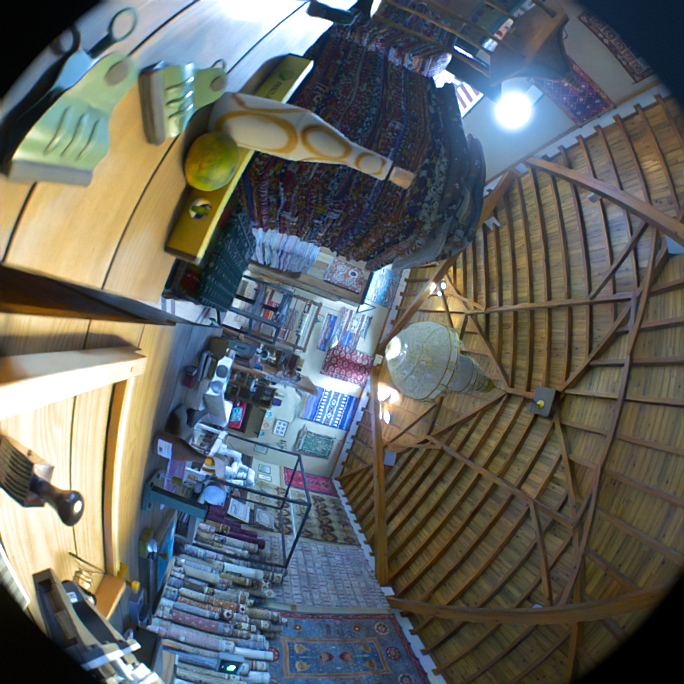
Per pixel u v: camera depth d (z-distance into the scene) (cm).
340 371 875.6
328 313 867.3
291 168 94.8
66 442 24.7
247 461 781.3
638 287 240.7
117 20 6.3
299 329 821.8
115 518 37.7
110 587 31.6
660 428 171.8
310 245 378.9
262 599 289.7
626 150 215.5
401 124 106.2
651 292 219.9
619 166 238.9
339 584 387.2
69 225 14.7
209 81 18.1
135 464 52.1
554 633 147.5
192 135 26.5
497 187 496.9
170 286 83.1
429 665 216.4
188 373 84.7
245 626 198.7
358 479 783.4
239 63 25.0
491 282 595.4
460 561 347.4
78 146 9.9
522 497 330.6
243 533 417.6
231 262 107.0
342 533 566.0
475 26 59.3
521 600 216.5
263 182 98.0
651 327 215.8
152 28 9.6
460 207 118.5
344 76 99.4
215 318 437.8
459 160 110.8
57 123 7.1
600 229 305.5
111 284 24.3
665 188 171.7
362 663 215.2
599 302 309.8
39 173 8.3
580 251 352.7
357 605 341.3
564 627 144.4
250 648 172.7
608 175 264.8
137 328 40.9
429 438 627.2
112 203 19.1
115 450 37.1
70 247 15.8
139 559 63.1
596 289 302.3
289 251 364.0
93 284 21.0
